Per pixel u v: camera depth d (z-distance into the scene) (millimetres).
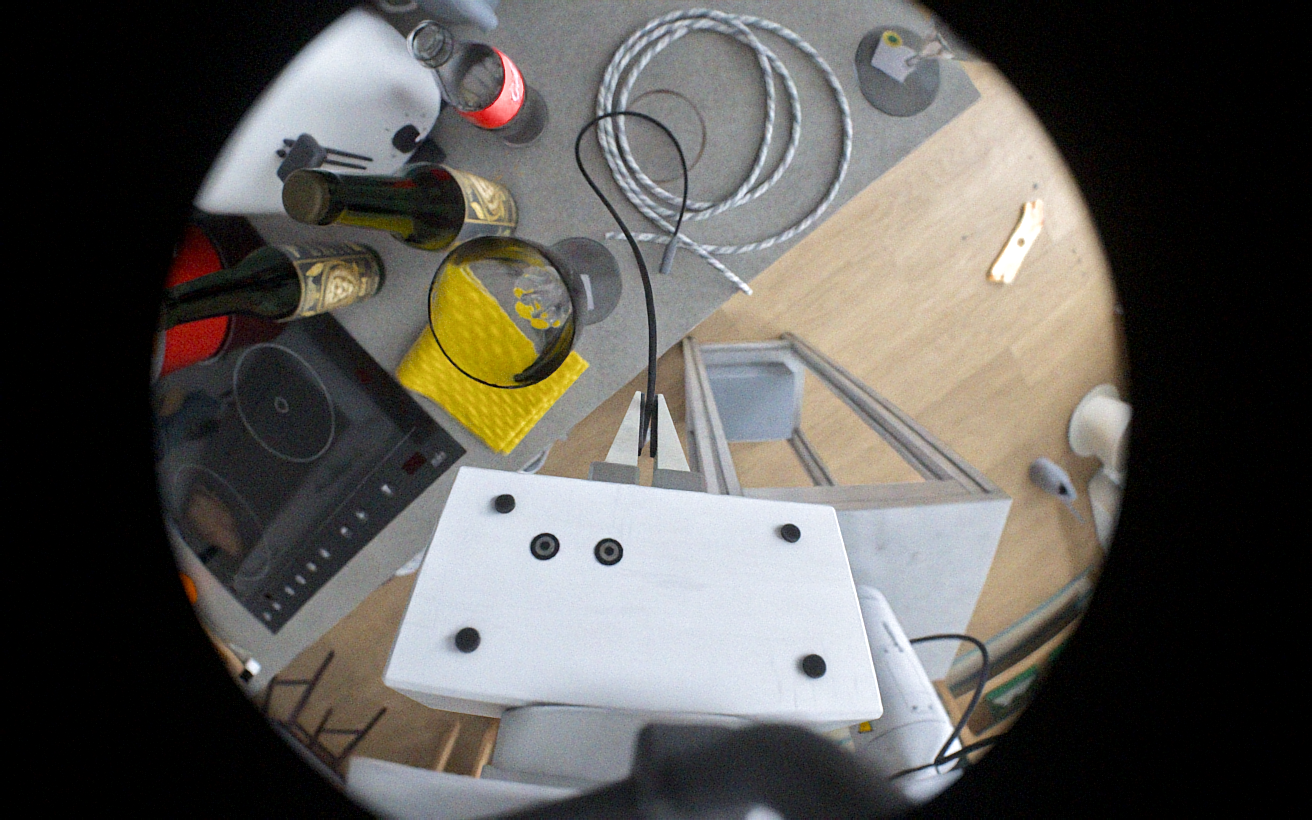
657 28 318
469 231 291
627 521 126
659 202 375
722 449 591
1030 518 1486
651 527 126
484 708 102
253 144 211
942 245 1178
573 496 130
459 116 357
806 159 354
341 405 463
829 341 1305
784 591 117
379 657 2010
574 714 83
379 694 2141
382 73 256
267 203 262
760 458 1462
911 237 1178
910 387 1338
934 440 569
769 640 107
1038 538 1517
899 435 614
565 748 79
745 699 97
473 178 300
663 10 318
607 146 356
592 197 377
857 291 1246
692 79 337
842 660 105
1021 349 1265
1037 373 1287
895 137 340
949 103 324
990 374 1302
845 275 1232
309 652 2070
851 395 789
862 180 356
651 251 390
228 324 436
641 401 188
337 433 477
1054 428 1350
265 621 625
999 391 1320
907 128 336
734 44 324
